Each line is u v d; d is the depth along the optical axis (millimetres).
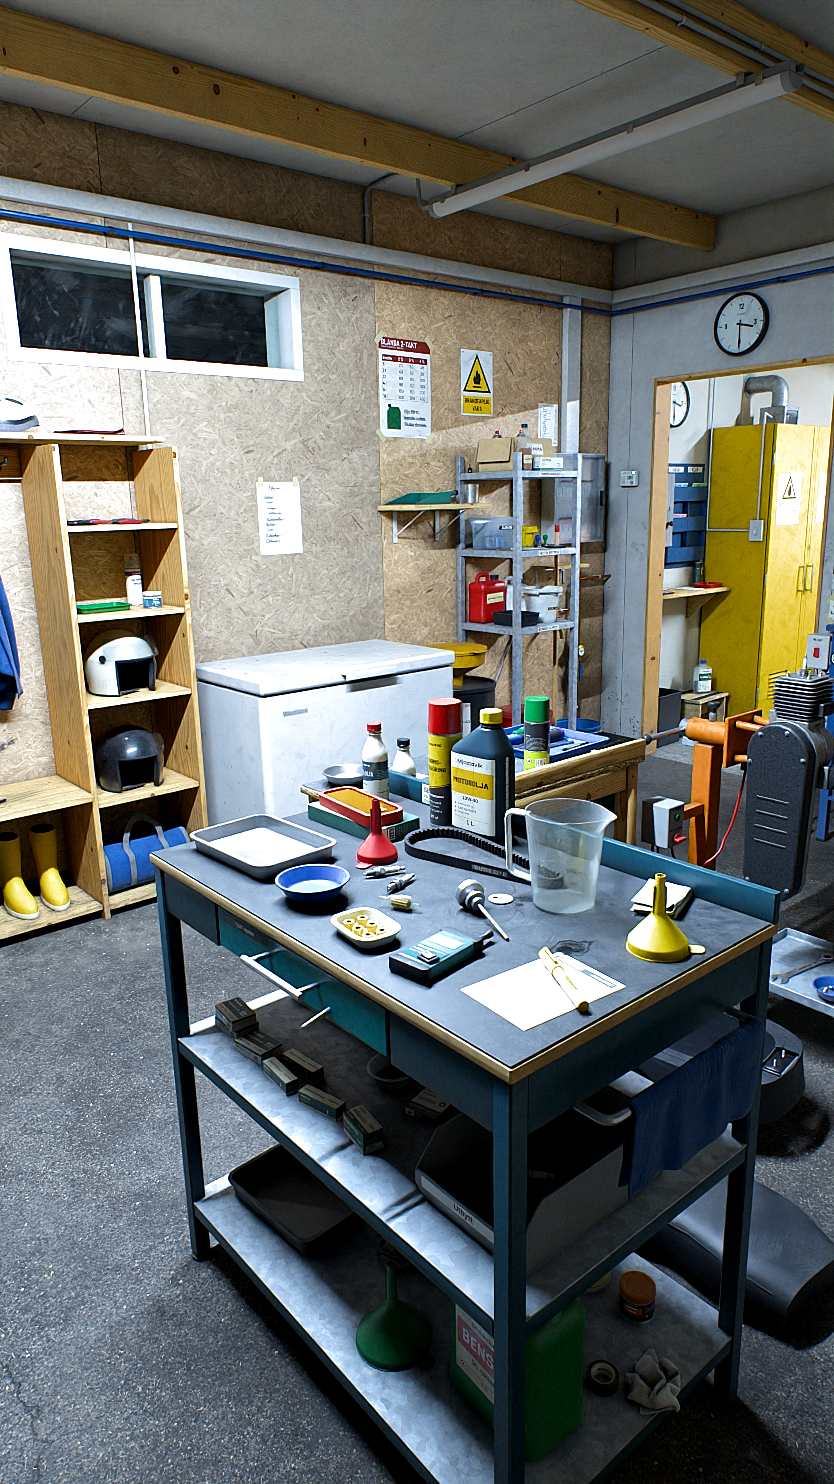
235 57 2824
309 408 4017
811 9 2620
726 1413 1553
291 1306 1608
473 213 4391
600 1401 1427
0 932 3251
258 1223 1796
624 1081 1603
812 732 2438
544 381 4873
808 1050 2558
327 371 4041
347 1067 1660
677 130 2879
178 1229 1976
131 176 3385
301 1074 1633
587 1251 1243
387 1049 1225
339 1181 1382
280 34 2692
